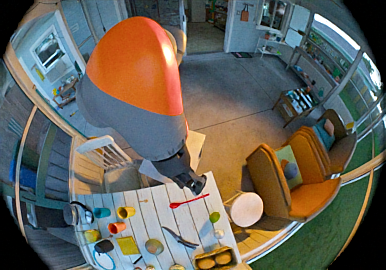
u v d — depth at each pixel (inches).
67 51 56.23
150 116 5.23
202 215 23.59
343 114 51.21
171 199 25.81
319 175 27.55
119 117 4.78
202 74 93.48
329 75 51.46
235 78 90.99
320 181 26.34
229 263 15.14
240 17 79.72
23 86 10.65
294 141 44.56
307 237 26.02
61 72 62.18
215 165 58.01
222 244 19.09
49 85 66.70
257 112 73.43
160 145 6.31
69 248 17.87
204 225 22.22
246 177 53.77
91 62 3.63
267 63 108.22
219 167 57.38
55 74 57.57
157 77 4.55
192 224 22.48
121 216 19.99
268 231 26.93
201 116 72.74
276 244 17.75
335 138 44.73
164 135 6.15
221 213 23.54
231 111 74.11
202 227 21.98
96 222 20.59
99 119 5.13
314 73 78.03
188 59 106.77
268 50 106.69
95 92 3.96
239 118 71.36
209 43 128.60
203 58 107.40
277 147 60.42
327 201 13.46
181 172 8.57
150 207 24.65
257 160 42.48
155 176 32.59
